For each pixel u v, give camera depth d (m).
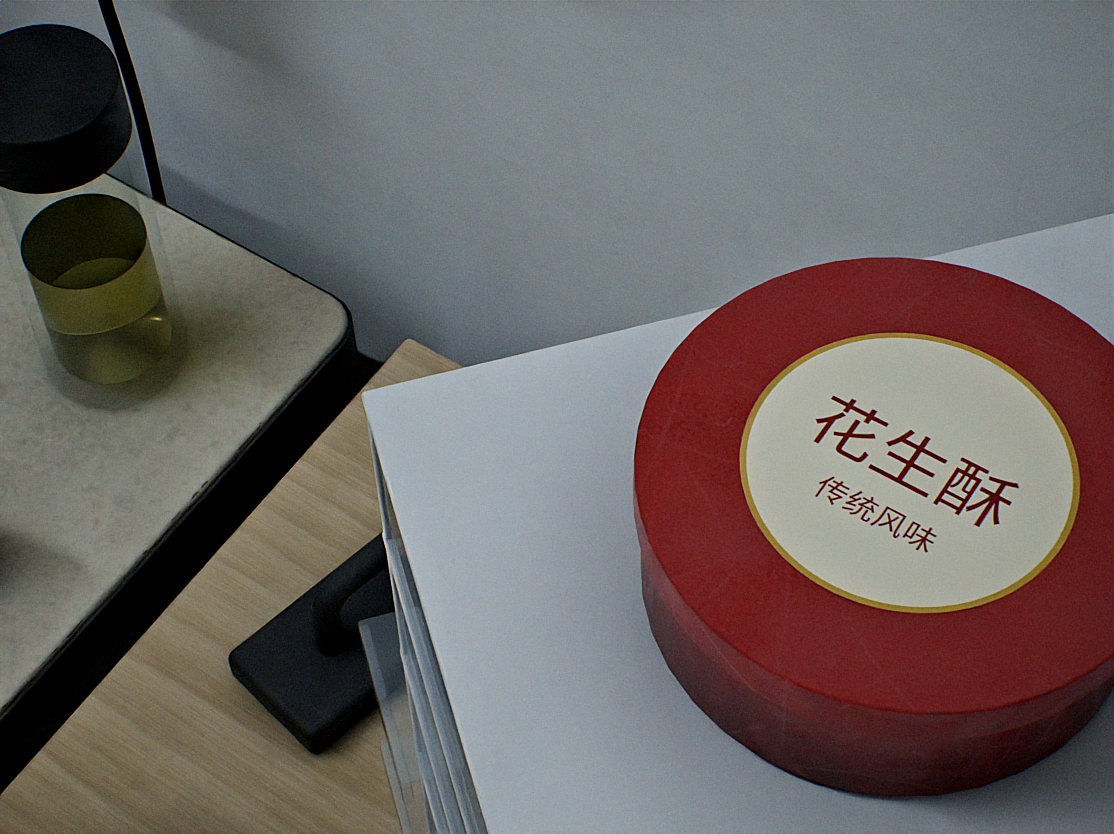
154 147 1.113
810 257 0.854
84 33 0.851
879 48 0.746
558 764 0.530
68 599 0.907
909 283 0.551
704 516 0.510
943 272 0.553
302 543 0.922
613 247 0.930
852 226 0.824
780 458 0.519
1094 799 0.522
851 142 0.790
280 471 1.069
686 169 0.860
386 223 1.030
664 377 0.534
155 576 0.935
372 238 1.048
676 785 0.526
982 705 0.479
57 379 0.976
